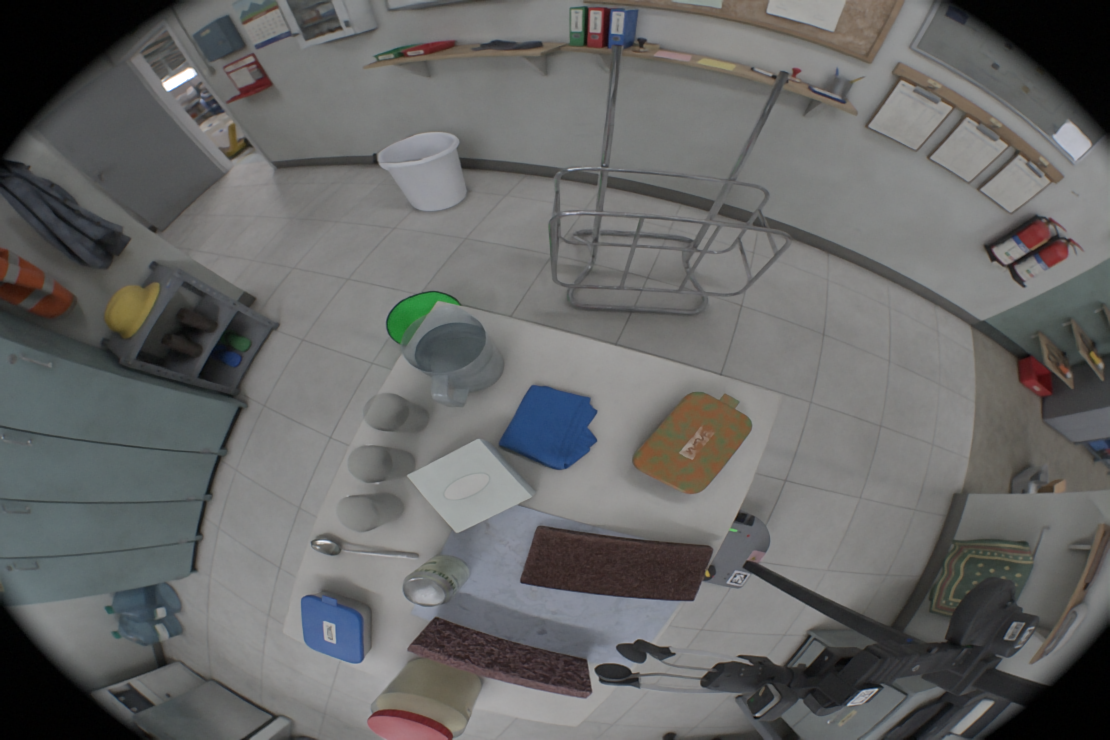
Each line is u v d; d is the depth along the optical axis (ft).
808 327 4.523
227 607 3.156
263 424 4.140
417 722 0.727
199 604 3.091
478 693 1.198
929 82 1.068
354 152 5.408
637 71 2.689
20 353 0.814
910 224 3.445
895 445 3.969
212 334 3.522
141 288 2.394
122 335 2.354
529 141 4.568
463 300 4.653
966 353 4.416
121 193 3.668
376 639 1.397
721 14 1.367
